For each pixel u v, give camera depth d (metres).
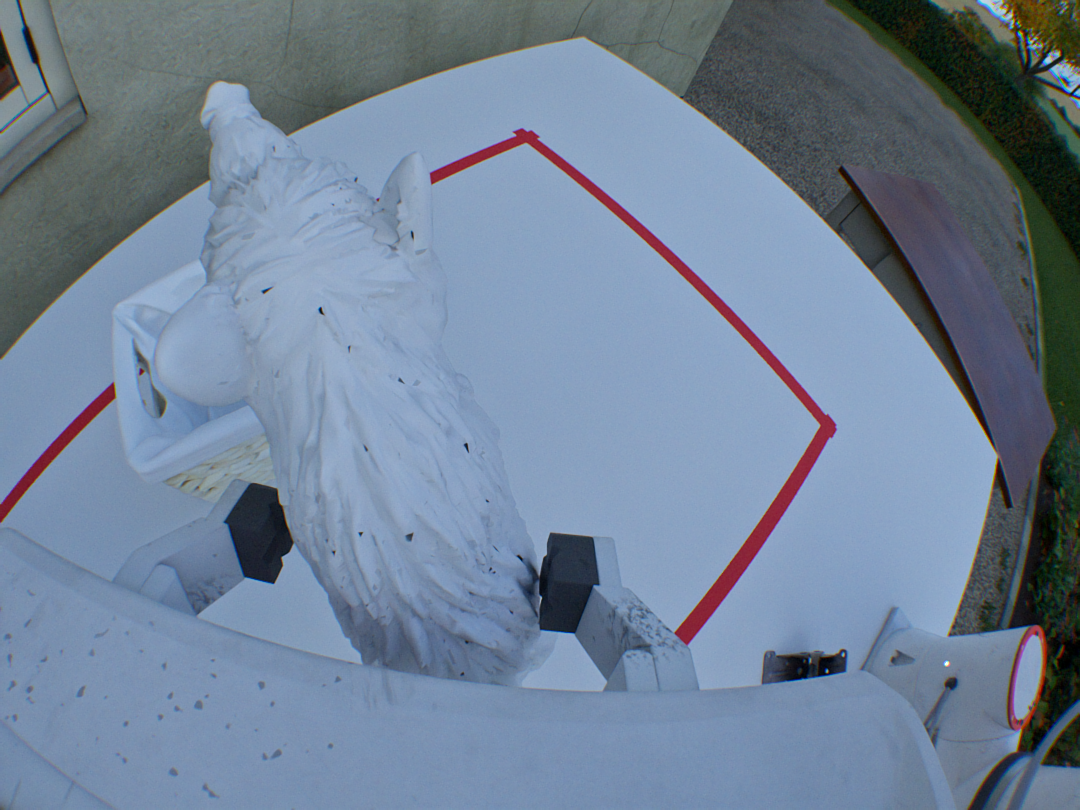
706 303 0.579
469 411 0.096
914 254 0.954
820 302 0.636
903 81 4.600
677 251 0.601
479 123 0.623
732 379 0.546
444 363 0.092
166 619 0.058
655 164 0.663
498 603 0.098
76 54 0.283
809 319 0.616
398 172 0.069
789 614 0.457
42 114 0.317
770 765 0.054
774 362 0.570
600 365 0.515
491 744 0.055
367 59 0.733
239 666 0.055
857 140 2.767
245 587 0.366
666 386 0.523
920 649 0.395
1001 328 1.002
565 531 0.446
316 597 0.379
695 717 0.062
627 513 0.463
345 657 0.365
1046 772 0.141
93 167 0.458
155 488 0.372
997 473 0.794
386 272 0.074
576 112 0.676
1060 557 1.484
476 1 0.760
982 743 0.240
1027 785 0.056
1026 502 1.877
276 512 0.101
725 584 0.456
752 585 0.461
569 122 0.662
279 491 0.077
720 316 0.576
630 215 0.607
